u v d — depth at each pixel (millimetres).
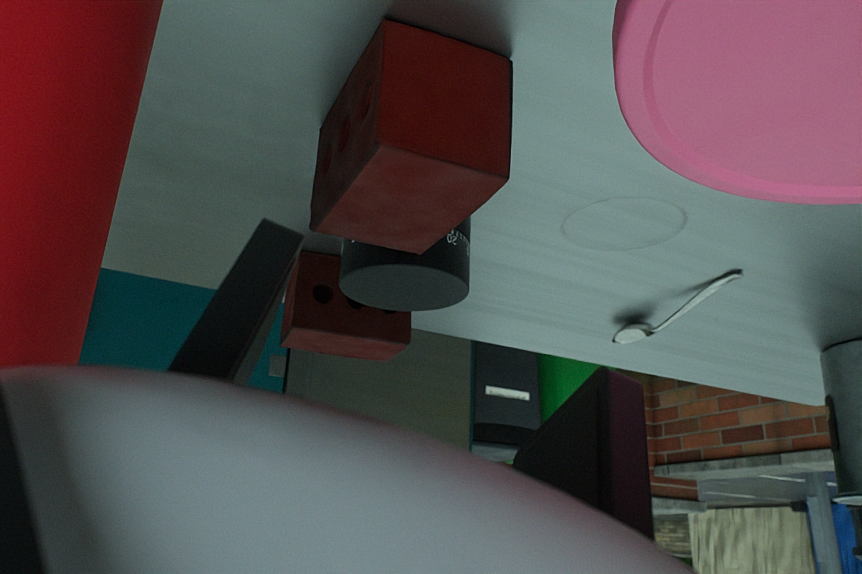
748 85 129
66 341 136
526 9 223
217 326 51
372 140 214
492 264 427
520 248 403
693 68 125
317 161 284
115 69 154
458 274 317
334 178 250
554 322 532
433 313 523
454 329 559
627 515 54
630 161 308
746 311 491
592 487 58
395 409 1895
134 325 1636
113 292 1636
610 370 65
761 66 123
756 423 2923
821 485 5987
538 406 2675
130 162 325
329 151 273
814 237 374
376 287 331
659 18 112
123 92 157
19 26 137
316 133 296
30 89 135
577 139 293
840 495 523
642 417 63
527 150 303
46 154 135
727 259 406
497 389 2606
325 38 240
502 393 2612
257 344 60
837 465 538
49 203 134
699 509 3374
